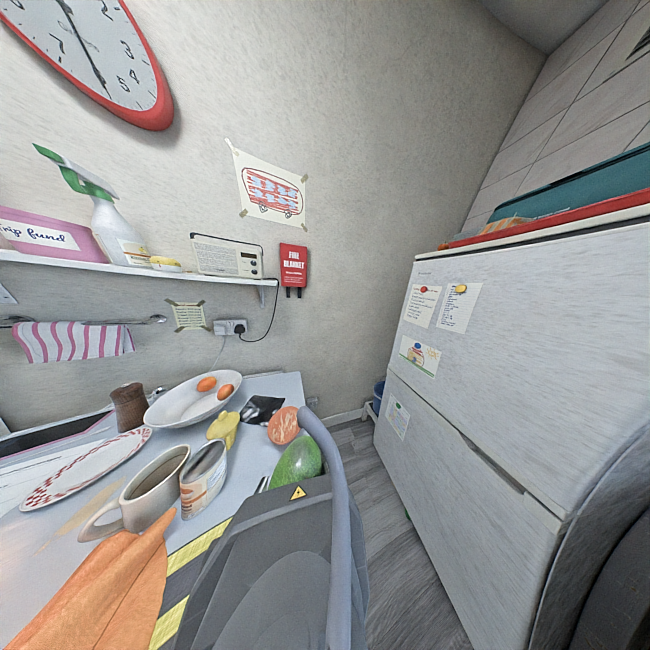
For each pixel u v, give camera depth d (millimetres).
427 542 805
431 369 681
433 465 717
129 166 575
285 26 610
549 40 896
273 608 74
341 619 53
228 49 582
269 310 839
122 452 516
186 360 787
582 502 455
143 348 723
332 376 1153
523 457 485
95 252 535
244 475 452
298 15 615
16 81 521
